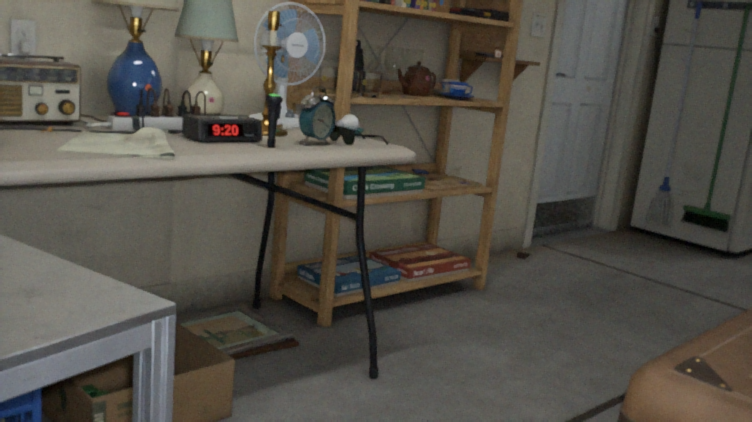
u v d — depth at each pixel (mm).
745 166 4197
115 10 2289
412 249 3290
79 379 2010
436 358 2520
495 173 3163
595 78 4398
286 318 2743
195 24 2240
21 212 2239
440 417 2120
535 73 3797
